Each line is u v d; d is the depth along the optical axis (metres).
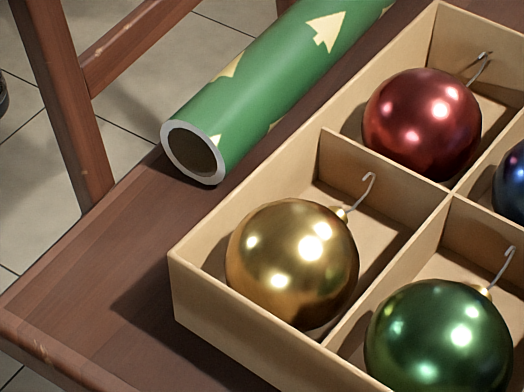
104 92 1.668
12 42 1.761
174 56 1.734
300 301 0.386
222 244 0.432
